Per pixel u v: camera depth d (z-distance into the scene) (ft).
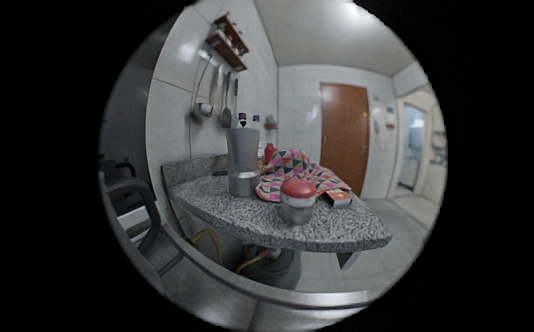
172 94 0.637
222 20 0.643
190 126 0.940
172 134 0.737
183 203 0.571
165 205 0.647
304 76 4.589
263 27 2.172
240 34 1.090
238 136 0.639
